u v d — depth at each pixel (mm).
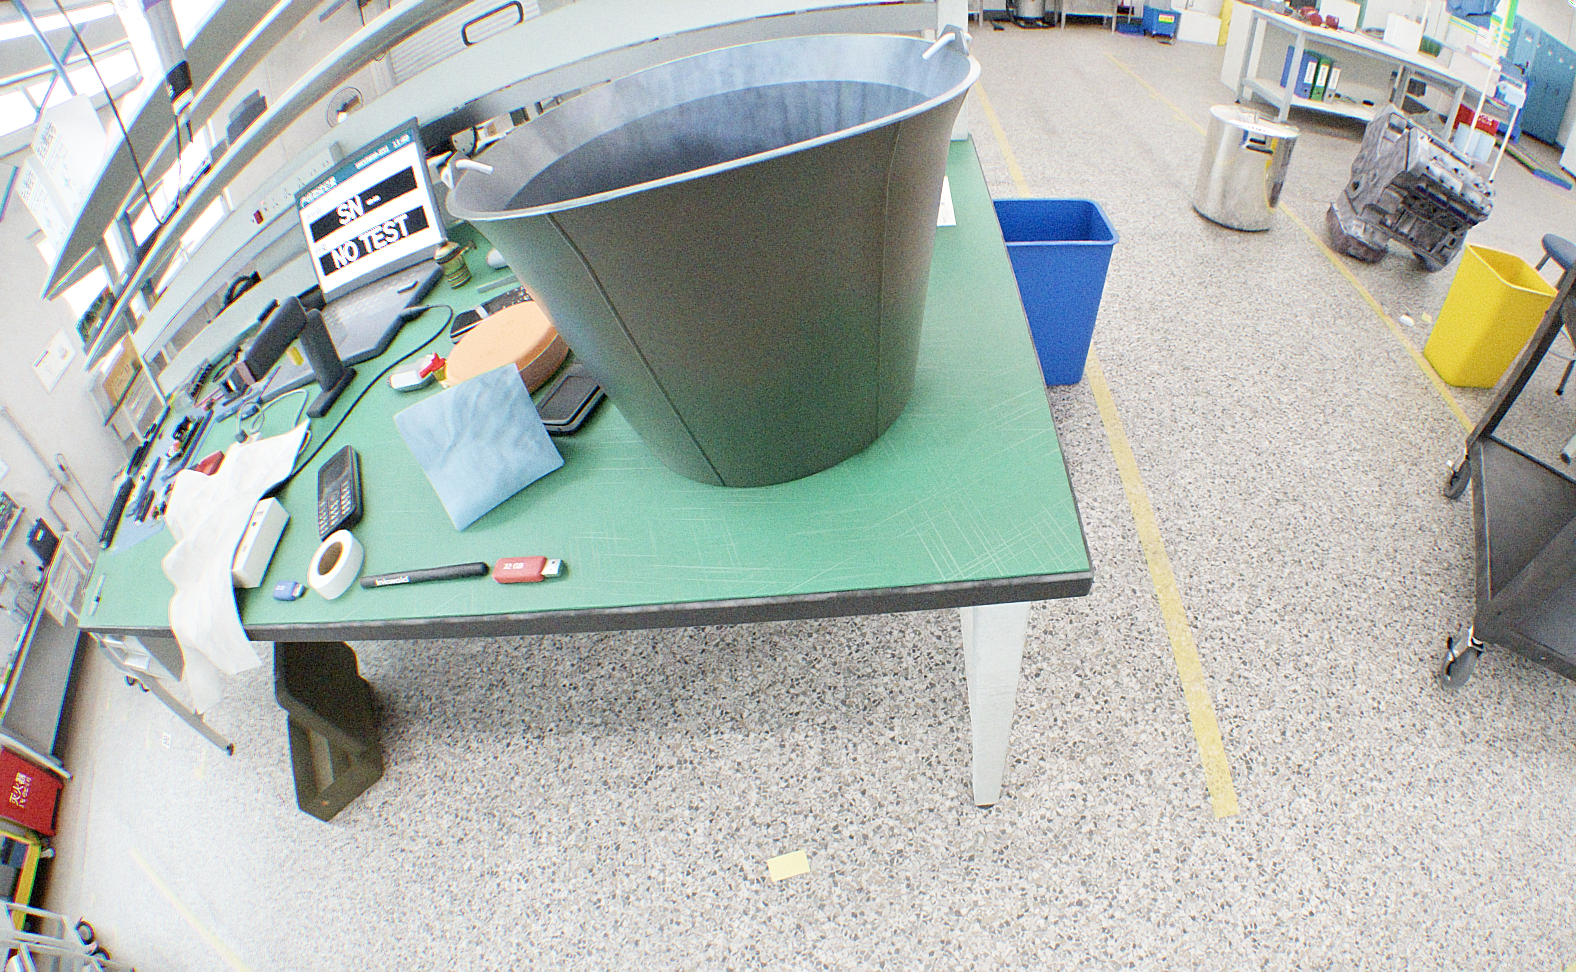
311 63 2518
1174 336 1841
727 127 422
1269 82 3428
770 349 314
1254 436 1591
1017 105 3265
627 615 370
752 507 412
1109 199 2432
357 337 565
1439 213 1936
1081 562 388
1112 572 1337
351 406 499
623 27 585
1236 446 1567
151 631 309
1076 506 417
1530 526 1183
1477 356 1658
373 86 3895
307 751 960
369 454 455
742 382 328
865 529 401
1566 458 1594
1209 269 2105
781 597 374
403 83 512
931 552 391
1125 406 1644
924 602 390
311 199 517
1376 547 1382
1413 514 1445
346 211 563
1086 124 3069
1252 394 1692
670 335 286
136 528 401
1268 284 2068
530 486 425
